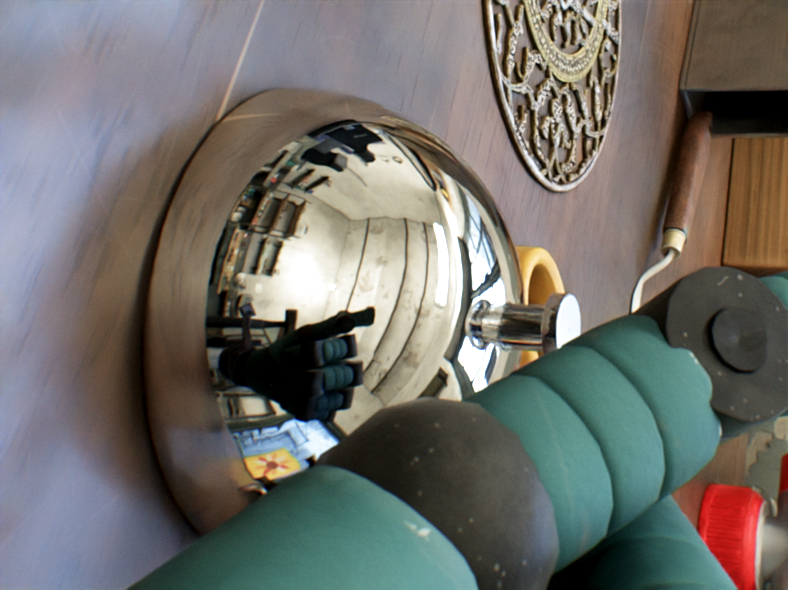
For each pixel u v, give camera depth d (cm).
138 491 20.0
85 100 18.9
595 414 10.8
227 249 20.1
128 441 19.8
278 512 9.3
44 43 18.1
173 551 20.9
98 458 19.1
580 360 11.3
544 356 11.6
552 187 39.1
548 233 39.2
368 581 8.7
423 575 9.0
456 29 32.4
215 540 9.2
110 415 19.4
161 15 20.6
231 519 9.6
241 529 9.2
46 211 18.1
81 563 18.7
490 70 34.6
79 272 18.7
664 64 53.9
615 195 46.5
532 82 37.9
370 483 9.6
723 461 65.8
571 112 40.9
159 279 20.1
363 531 9.1
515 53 36.0
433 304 21.0
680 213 51.7
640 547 11.3
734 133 58.4
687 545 11.5
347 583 8.6
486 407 10.7
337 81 26.3
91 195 19.0
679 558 11.1
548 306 22.1
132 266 19.9
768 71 55.4
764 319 12.3
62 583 18.3
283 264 20.1
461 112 32.6
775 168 67.0
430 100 30.8
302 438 20.1
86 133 18.9
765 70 55.5
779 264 64.3
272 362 19.8
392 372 20.5
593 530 10.7
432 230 21.5
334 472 9.8
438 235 21.6
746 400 11.7
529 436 10.5
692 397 11.4
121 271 19.6
